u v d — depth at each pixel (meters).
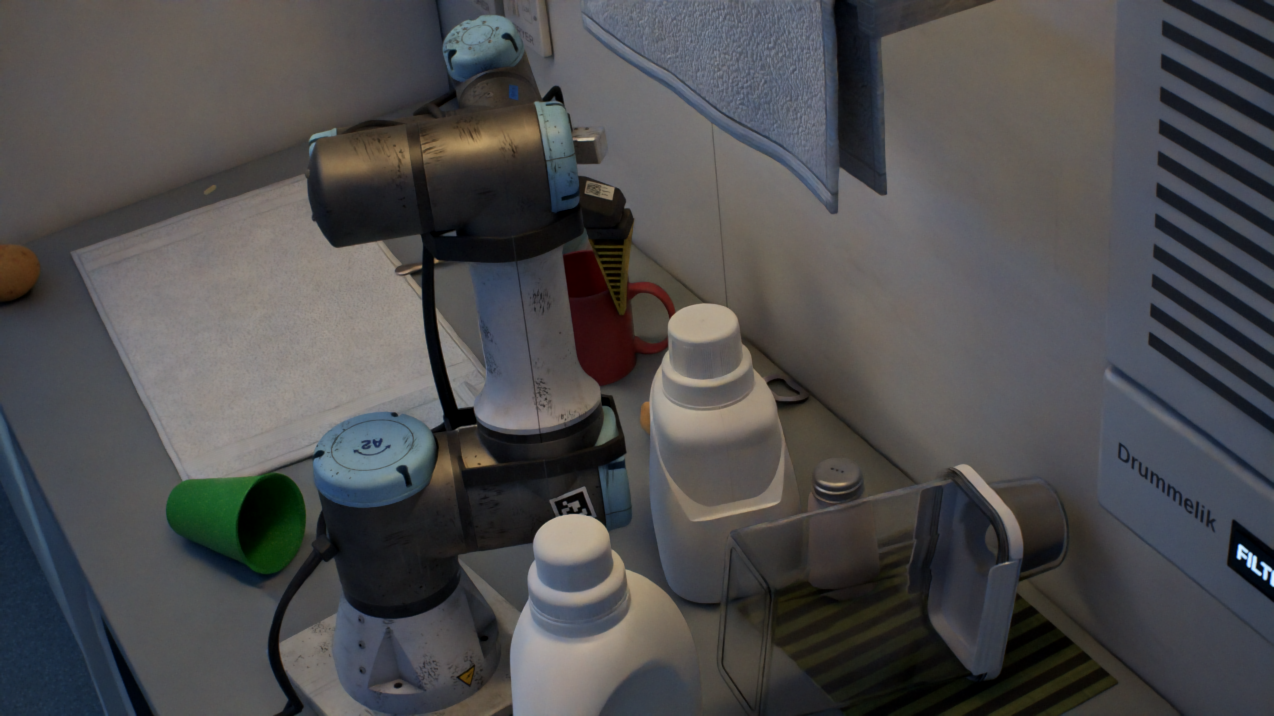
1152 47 0.941
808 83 1.081
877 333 1.654
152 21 2.129
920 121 1.475
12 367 1.955
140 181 2.215
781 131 1.133
